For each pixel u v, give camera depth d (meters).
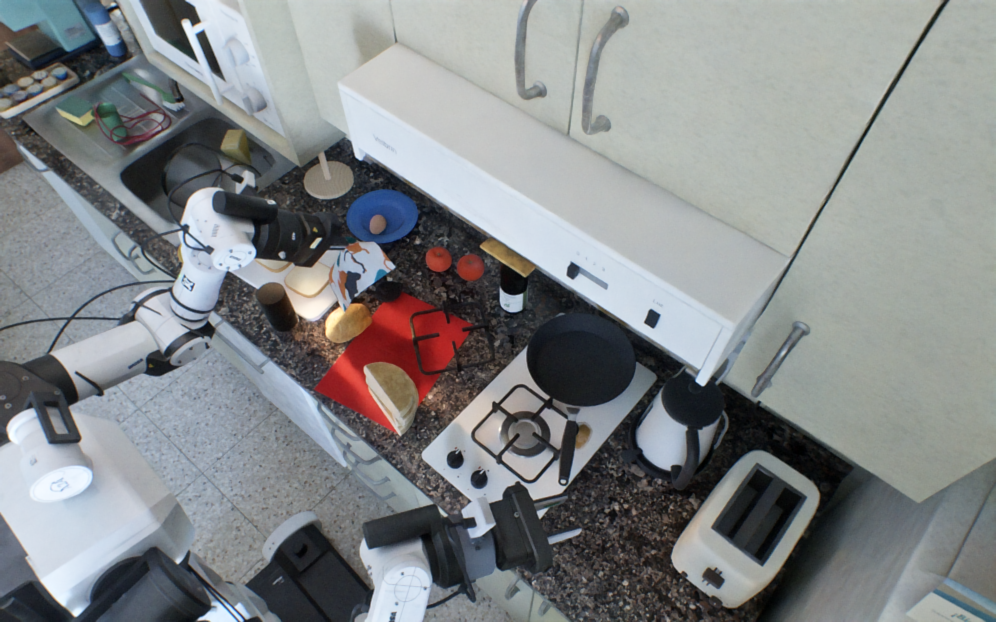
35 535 0.870
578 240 0.755
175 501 0.965
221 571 2.223
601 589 1.317
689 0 0.596
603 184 0.779
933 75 0.507
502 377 1.561
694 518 1.267
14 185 3.169
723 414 1.508
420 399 1.540
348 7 0.946
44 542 0.865
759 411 1.472
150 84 2.081
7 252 2.955
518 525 0.898
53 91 2.108
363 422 1.512
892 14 0.498
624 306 0.781
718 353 0.722
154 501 0.929
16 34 2.965
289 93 1.151
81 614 0.861
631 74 0.693
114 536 0.883
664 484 1.428
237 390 2.581
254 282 1.709
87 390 1.084
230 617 1.437
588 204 0.763
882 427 0.792
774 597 1.410
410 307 1.677
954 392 0.688
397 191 1.862
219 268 1.034
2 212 3.079
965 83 0.498
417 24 0.870
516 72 0.739
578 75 0.742
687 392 1.292
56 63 2.168
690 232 0.739
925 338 0.667
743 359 0.879
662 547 1.358
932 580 0.811
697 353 0.747
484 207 0.842
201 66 1.179
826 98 0.572
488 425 1.497
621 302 0.779
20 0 2.030
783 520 1.235
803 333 0.766
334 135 1.290
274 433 2.484
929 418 0.734
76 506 0.898
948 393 0.694
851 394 0.789
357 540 2.272
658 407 1.314
